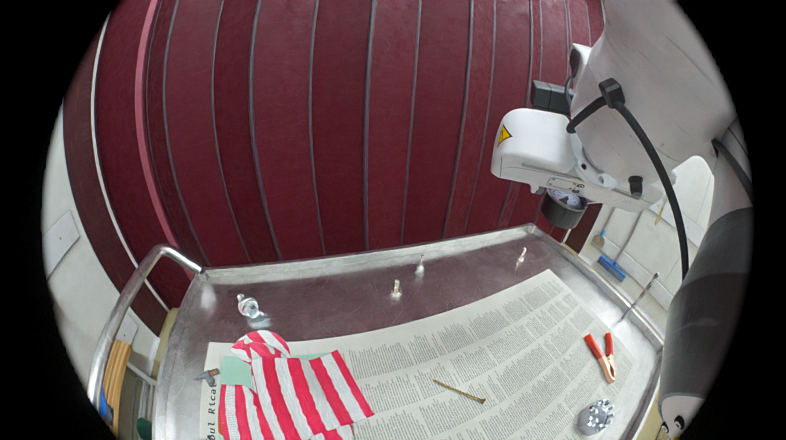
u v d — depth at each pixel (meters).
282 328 0.233
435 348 0.232
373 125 0.732
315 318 0.259
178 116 0.412
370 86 0.642
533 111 0.132
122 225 0.432
